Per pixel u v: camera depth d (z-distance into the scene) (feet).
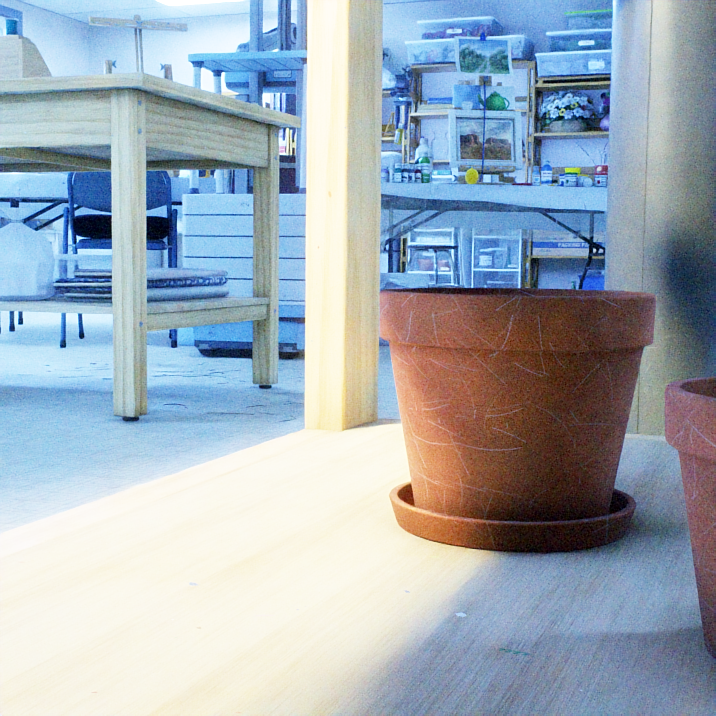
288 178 16.591
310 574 1.787
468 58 18.517
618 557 1.909
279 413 9.651
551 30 28.226
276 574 1.785
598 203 17.940
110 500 2.319
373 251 3.436
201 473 2.613
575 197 17.843
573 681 1.349
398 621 1.562
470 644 1.473
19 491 6.402
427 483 2.037
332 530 2.074
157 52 32.026
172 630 1.515
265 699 1.284
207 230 14.585
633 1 4.988
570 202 17.827
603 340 1.895
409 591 1.702
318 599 1.658
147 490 2.420
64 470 7.031
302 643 1.470
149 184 16.129
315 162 3.239
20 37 9.140
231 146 10.434
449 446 1.973
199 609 1.605
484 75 18.483
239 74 15.935
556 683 1.342
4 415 9.352
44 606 1.611
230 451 7.772
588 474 1.973
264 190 11.203
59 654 1.420
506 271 29.101
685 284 4.977
